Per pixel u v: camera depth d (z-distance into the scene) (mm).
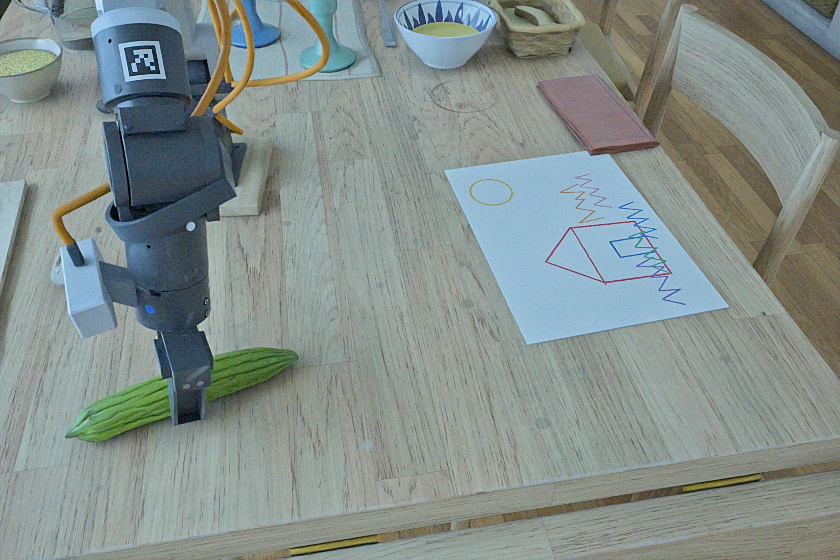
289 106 1030
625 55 2825
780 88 998
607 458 609
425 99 1046
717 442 621
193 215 520
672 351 696
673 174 911
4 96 1023
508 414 642
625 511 623
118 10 493
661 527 612
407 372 676
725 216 2088
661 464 607
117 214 546
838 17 2692
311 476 596
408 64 1124
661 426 633
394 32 1207
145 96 531
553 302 742
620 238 817
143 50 493
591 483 607
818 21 2824
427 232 826
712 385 666
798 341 706
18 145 954
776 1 3118
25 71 1009
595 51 1799
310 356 690
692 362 686
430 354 693
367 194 878
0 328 715
